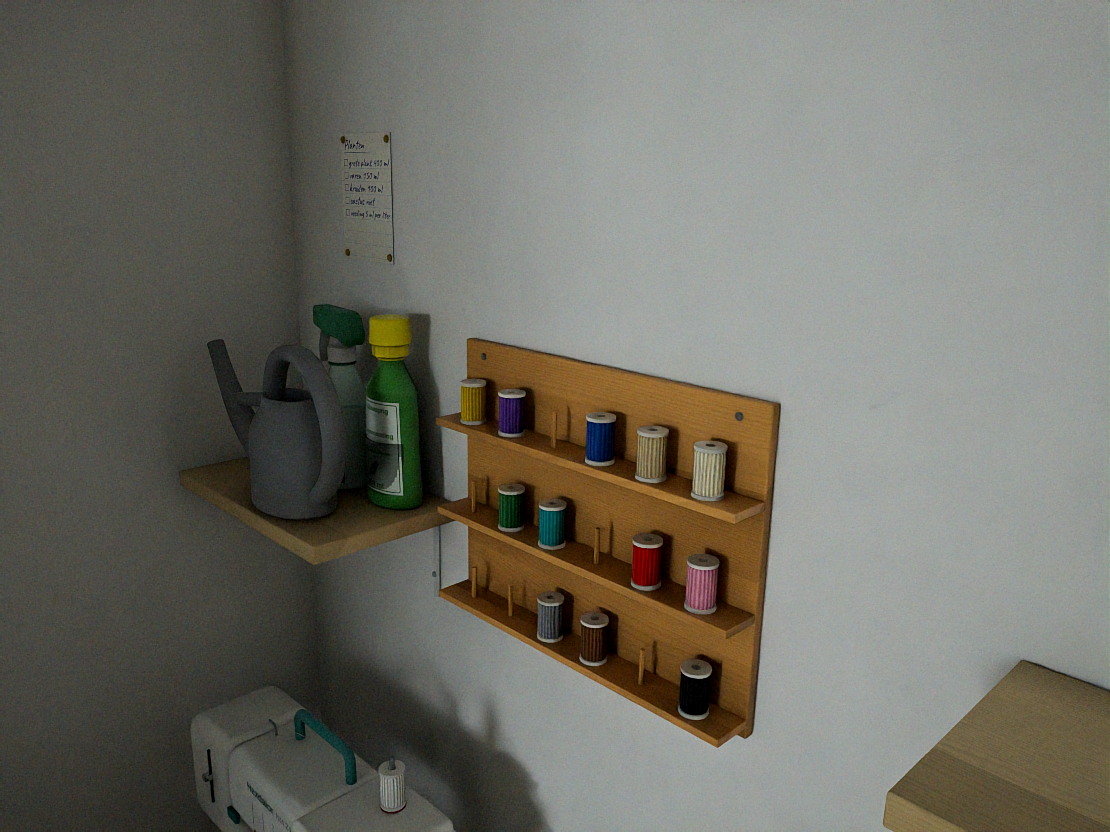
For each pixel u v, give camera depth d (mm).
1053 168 546
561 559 848
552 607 887
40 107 970
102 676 1141
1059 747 513
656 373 797
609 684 829
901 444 645
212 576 1221
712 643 787
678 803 869
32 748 1097
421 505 1034
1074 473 567
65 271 1019
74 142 1000
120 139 1033
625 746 909
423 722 1182
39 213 989
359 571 1235
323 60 1088
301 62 1123
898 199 617
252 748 1035
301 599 1329
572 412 863
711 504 714
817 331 678
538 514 925
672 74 732
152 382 1113
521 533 908
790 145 668
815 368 684
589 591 889
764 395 721
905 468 646
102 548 1109
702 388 754
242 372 1193
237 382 1097
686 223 747
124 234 1056
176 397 1137
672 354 781
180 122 1075
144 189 1062
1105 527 559
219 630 1244
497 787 1085
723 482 725
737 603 760
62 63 977
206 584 1217
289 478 966
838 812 738
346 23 1041
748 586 748
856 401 665
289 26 1129
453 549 1066
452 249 972
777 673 758
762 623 761
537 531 913
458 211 954
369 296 1103
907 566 658
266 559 1274
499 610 959
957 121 581
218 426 1185
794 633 739
